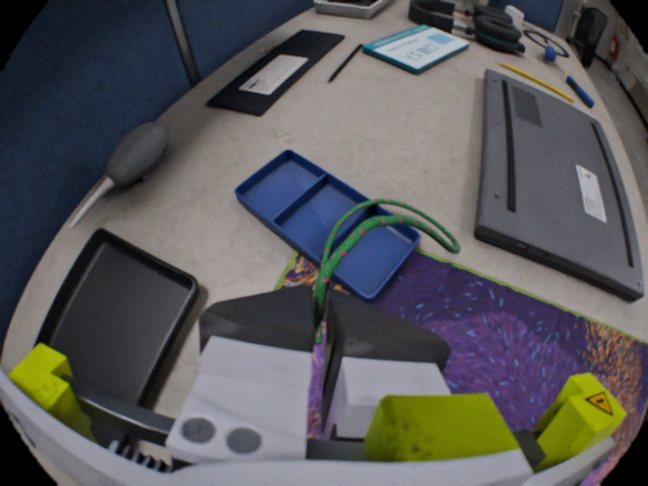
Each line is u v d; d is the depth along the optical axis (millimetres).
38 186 245
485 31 435
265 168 263
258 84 355
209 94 360
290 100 342
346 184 247
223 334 60
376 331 69
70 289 207
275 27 568
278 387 54
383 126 314
